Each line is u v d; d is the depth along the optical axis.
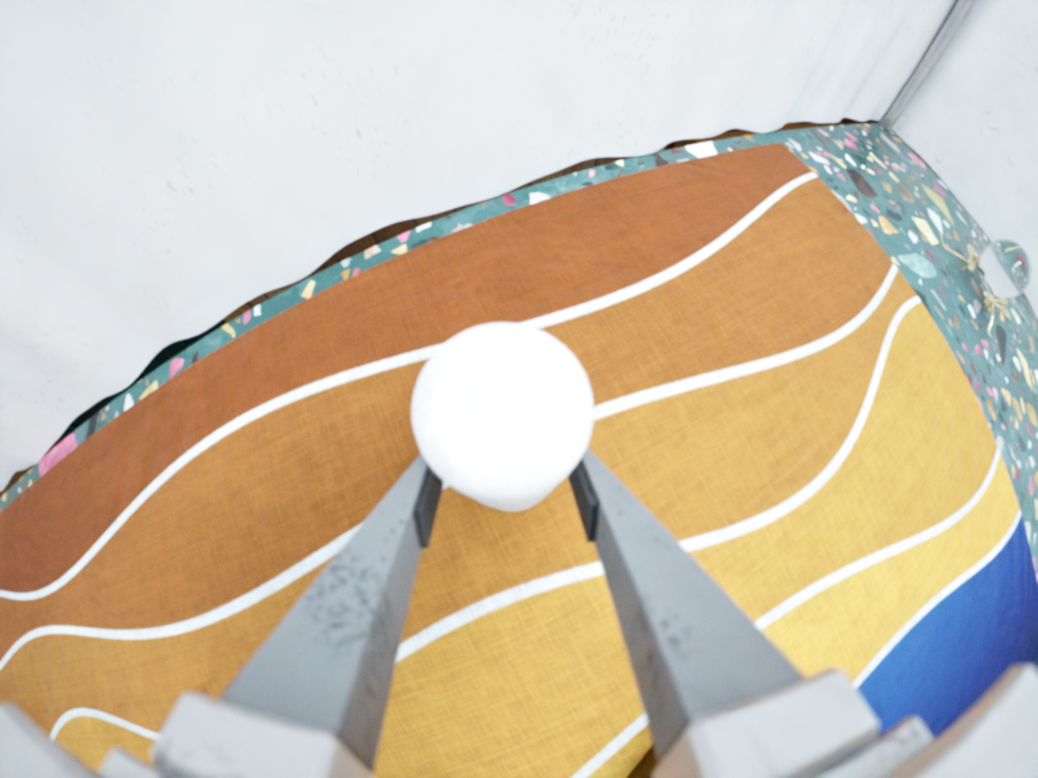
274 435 0.227
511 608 0.189
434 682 0.173
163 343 0.255
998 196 0.267
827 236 0.286
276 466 0.220
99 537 0.194
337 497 0.213
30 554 0.178
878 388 0.228
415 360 0.244
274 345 0.252
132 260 0.171
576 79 0.228
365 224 0.279
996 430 0.206
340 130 0.199
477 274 0.268
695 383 0.234
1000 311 0.261
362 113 0.195
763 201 0.299
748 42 0.227
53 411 0.209
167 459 0.221
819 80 0.301
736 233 0.282
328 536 0.204
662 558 0.059
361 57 0.160
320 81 0.163
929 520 0.186
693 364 0.239
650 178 0.306
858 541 0.188
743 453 0.216
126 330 0.217
